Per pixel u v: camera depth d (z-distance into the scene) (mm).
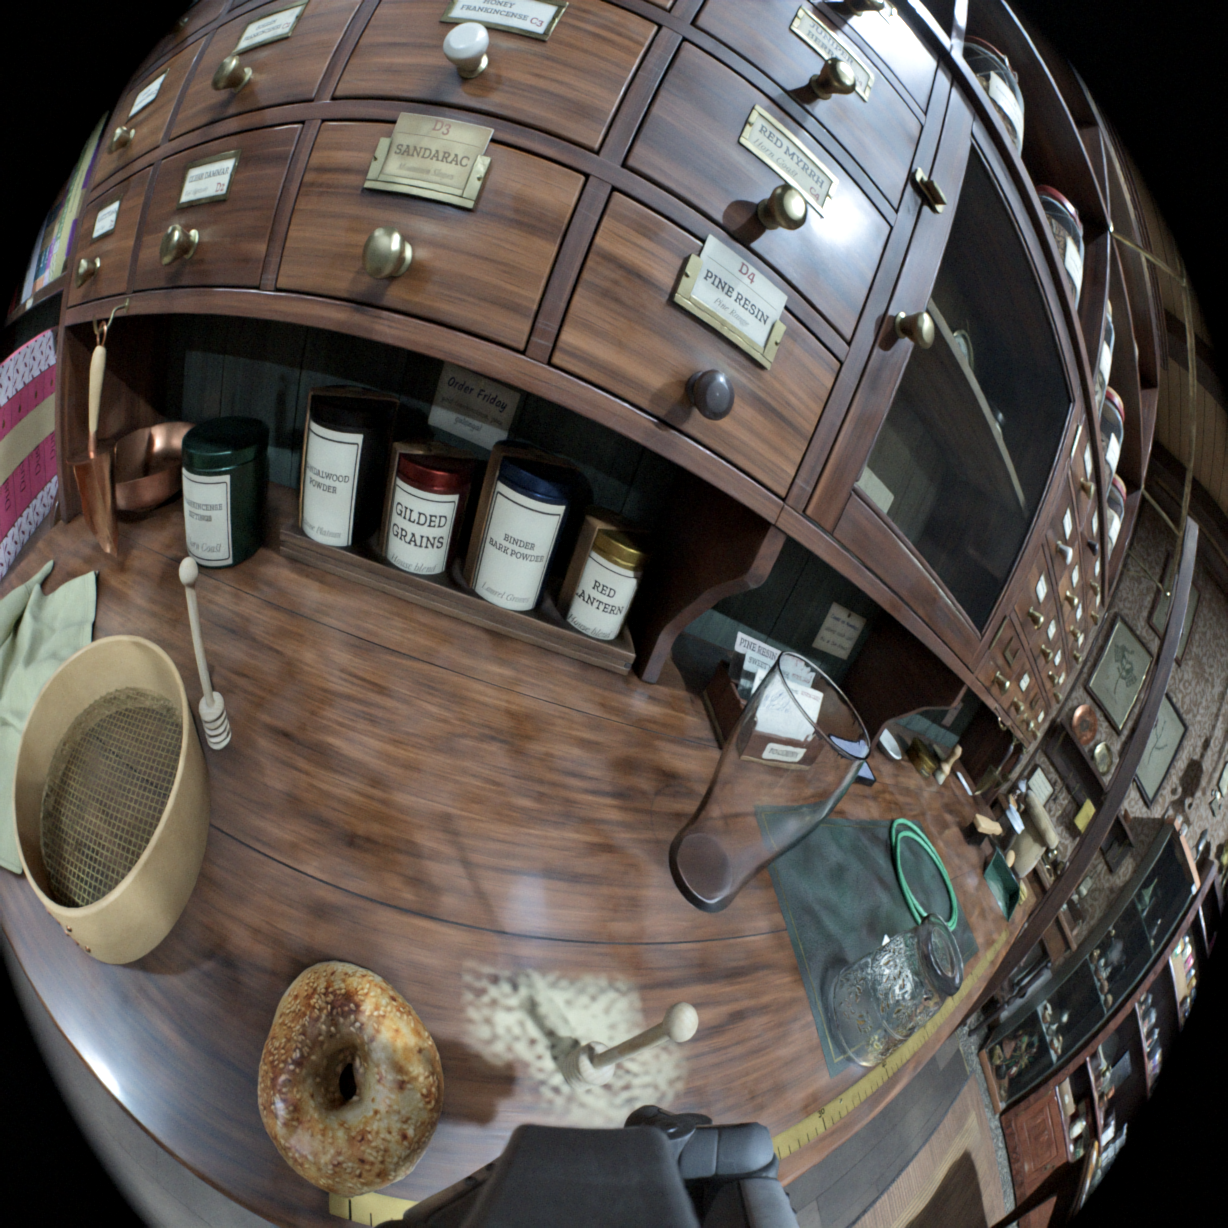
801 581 569
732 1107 163
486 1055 150
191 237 91
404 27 76
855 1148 685
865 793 499
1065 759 1199
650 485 475
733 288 193
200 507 217
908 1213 402
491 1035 158
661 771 361
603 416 228
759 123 137
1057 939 783
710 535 364
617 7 93
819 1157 138
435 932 185
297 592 296
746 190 162
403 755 253
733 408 232
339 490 304
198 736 164
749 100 128
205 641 206
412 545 345
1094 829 408
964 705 856
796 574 562
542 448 437
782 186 141
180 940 90
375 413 294
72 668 77
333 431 276
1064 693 1233
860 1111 164
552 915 225
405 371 369
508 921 210
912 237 166
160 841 88
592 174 155
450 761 270
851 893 339
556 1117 138
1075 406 218
